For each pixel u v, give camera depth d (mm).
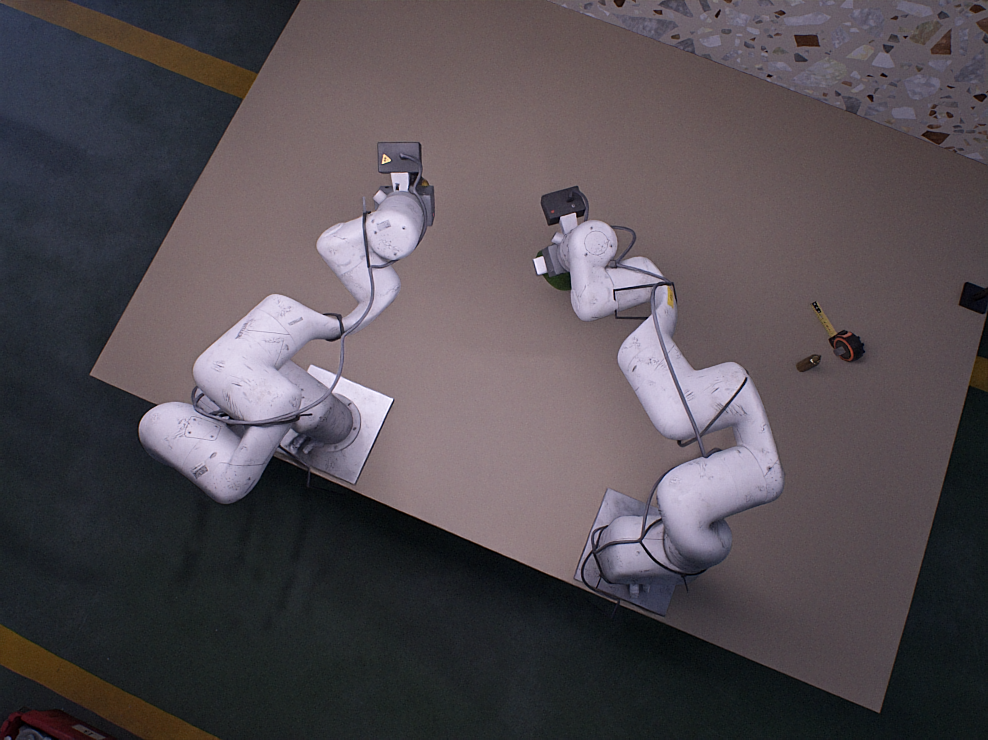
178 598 2229
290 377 1223
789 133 1702
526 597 2241
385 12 1768
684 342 1581
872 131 1707
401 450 1520
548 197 1211
